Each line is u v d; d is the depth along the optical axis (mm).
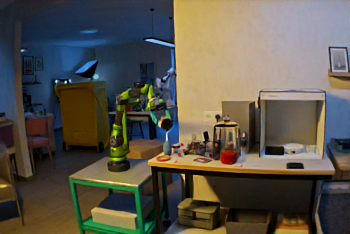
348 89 1704
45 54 6754
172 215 2414
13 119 3112
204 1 2020
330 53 1702
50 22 4450
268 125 1905
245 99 2009
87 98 4648
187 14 2085
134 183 1650
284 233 1577
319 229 760
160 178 3055
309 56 1788
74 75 7964
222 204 2181
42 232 1973
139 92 1654
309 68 1800
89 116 4692
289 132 1849
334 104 1760
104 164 2055
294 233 1555
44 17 4033
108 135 5172
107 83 8851
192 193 2269
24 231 1939
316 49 1761
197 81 2129
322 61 1756
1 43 3079
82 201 2695
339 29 1669
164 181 2139
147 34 6953
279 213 1929
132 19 5076
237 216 1866
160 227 1698
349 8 1610
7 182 1989
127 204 1973
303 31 1778
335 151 1589
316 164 1359
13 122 3120
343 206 905
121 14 4595
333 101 1761
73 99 4680
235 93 2032
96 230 1765
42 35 5488
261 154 1647
